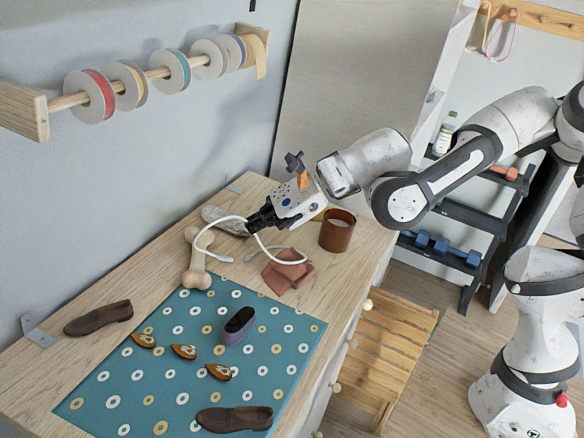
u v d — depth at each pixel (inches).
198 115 42.07
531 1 76.49
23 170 27.13
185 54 36.92
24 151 26.69
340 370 66.43
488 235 96.86
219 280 39.15
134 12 30.31
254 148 56.25
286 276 39.66
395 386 63.45
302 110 56.23
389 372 62.79
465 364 43.50
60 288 33.98
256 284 39.58
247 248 43.31
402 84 50.11
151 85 34.62
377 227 50.29
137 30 31.17
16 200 27.48
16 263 29.30
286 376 32.51
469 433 37.50
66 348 31.15
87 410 27.93
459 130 37.05
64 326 32.55
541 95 36.14
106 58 29.64
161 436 27.47
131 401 28.92
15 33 23.52
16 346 30.58
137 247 41.20
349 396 69.40
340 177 36.20
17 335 31.78
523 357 35.11
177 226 44.09
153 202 40.80
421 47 47.73
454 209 88.94
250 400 30.49
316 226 48.33
